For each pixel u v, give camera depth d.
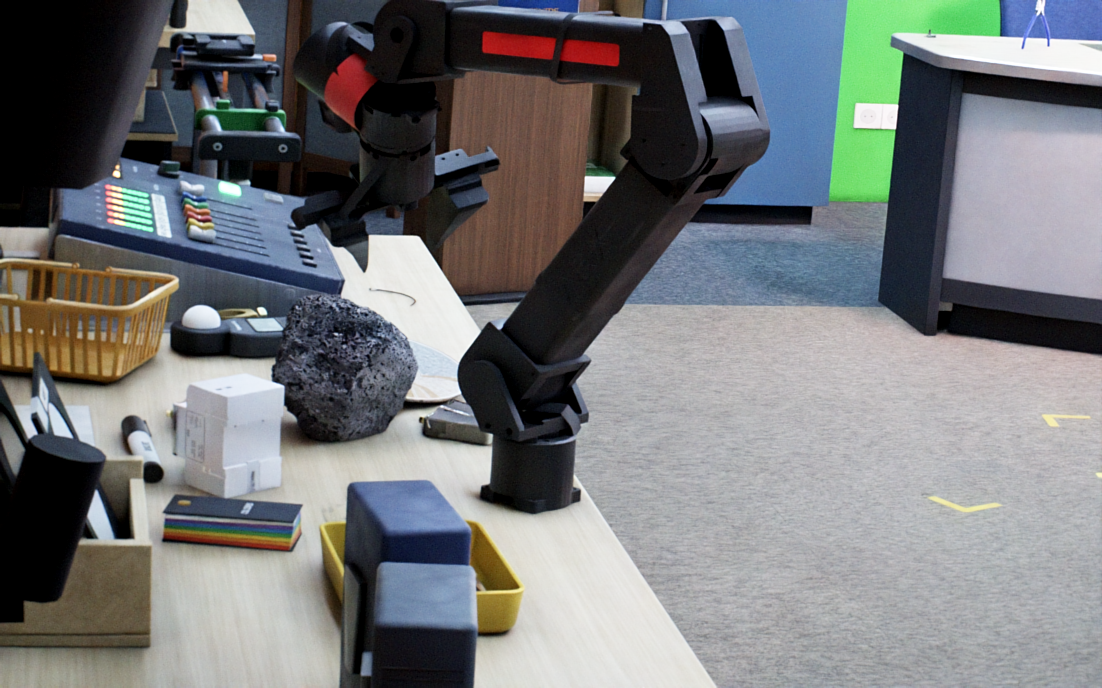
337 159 7.191
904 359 5.860
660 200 1.743
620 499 4.627
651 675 1.535
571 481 1.865
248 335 2.219
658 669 1.547
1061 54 6.146
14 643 1.490
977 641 3.996
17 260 2.205
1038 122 5.948
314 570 1.680
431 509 1.392
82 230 2.287
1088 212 5.945
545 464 1.841
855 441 5.132
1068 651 3.974
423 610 1.230
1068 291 5.990
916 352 5.937
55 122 0.099
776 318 6.190
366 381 1.958
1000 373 5.787
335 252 2.693
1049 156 5.952
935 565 4.369
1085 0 7.391
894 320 6.257
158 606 1.585
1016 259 6.019
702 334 5.969
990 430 5.285
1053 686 3.815
